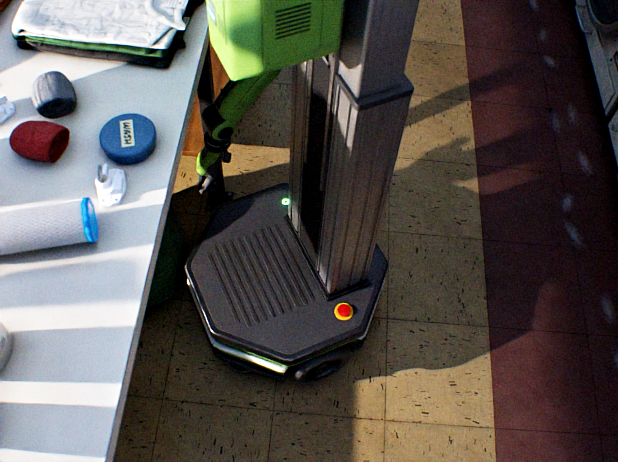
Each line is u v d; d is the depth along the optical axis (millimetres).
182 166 2202
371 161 1239
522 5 2740
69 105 1174
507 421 1762
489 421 1761
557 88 2471
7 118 1175
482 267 2027
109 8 1283
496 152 2283
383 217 2116
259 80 1386
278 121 2325
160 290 1787
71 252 1028
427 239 2076
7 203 1074
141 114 1190
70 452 859
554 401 1796
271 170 2205
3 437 865
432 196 2169
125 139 1115
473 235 2090
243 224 1787
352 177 1256
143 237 1047
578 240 2093
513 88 2460
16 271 1005
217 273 1701
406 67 2498
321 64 1168
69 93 1152
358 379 1818
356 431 1737
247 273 1706
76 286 995
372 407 1775
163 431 1719
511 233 2099
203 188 1639
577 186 2214
